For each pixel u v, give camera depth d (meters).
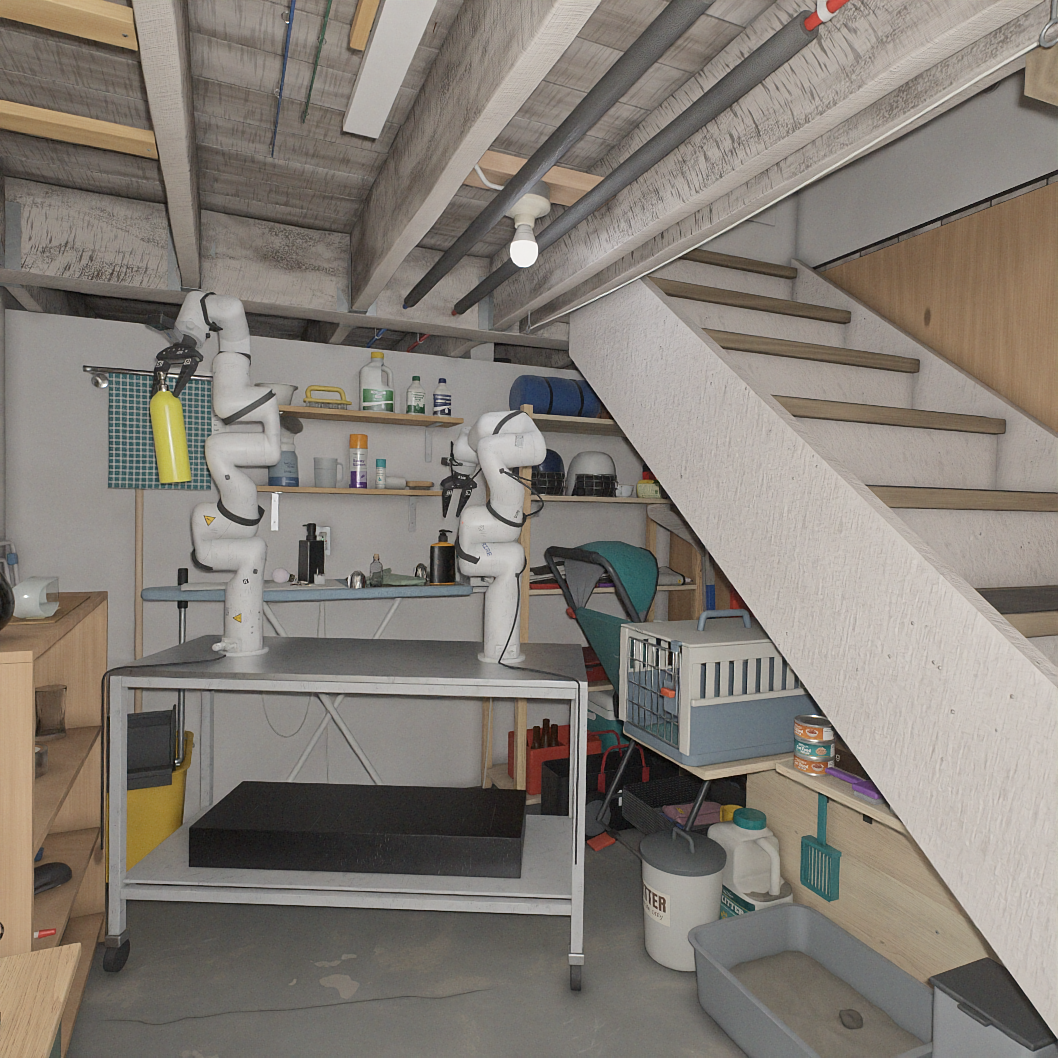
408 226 1.498
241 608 1.870
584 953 1.821
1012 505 1.447
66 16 0.875
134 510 2.375
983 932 0.986
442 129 1.256
